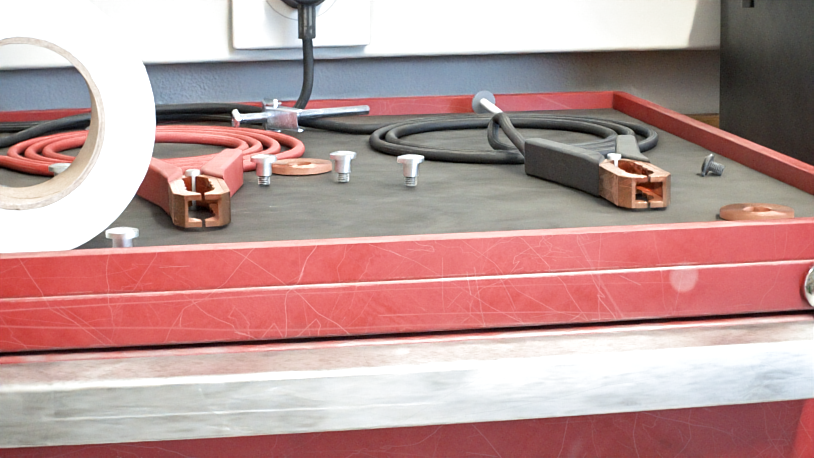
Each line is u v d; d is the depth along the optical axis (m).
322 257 0.761
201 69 1.229
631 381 0.758
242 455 0.769
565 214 0.871
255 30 1.176
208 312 0.756
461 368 0.744
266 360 0.749
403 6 1.200
